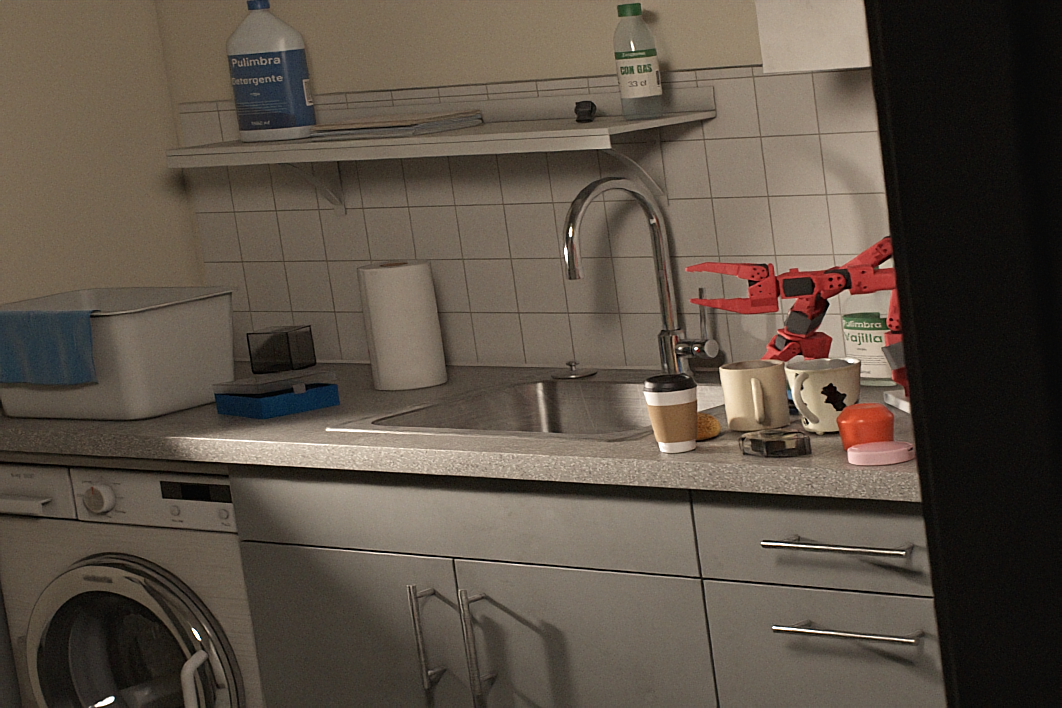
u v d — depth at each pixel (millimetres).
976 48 1152
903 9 1171
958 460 1203
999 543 1199
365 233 4601
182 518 4204
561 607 3704
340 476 3922
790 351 3704
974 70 1155
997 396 1183
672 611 3579
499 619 3783
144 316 4244
